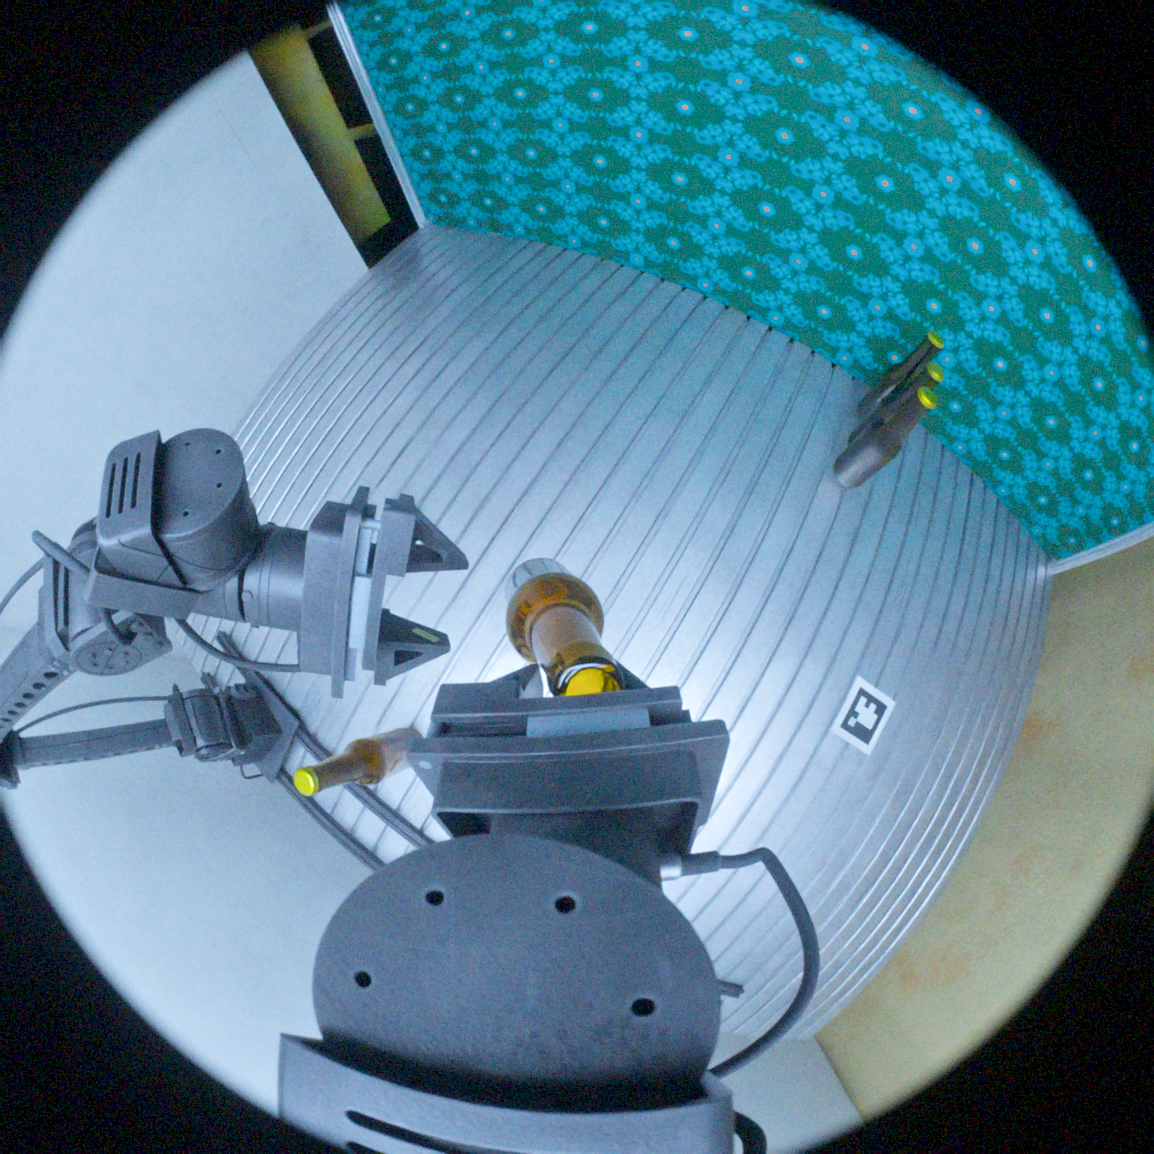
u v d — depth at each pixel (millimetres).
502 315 668
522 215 653
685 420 609
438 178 602
